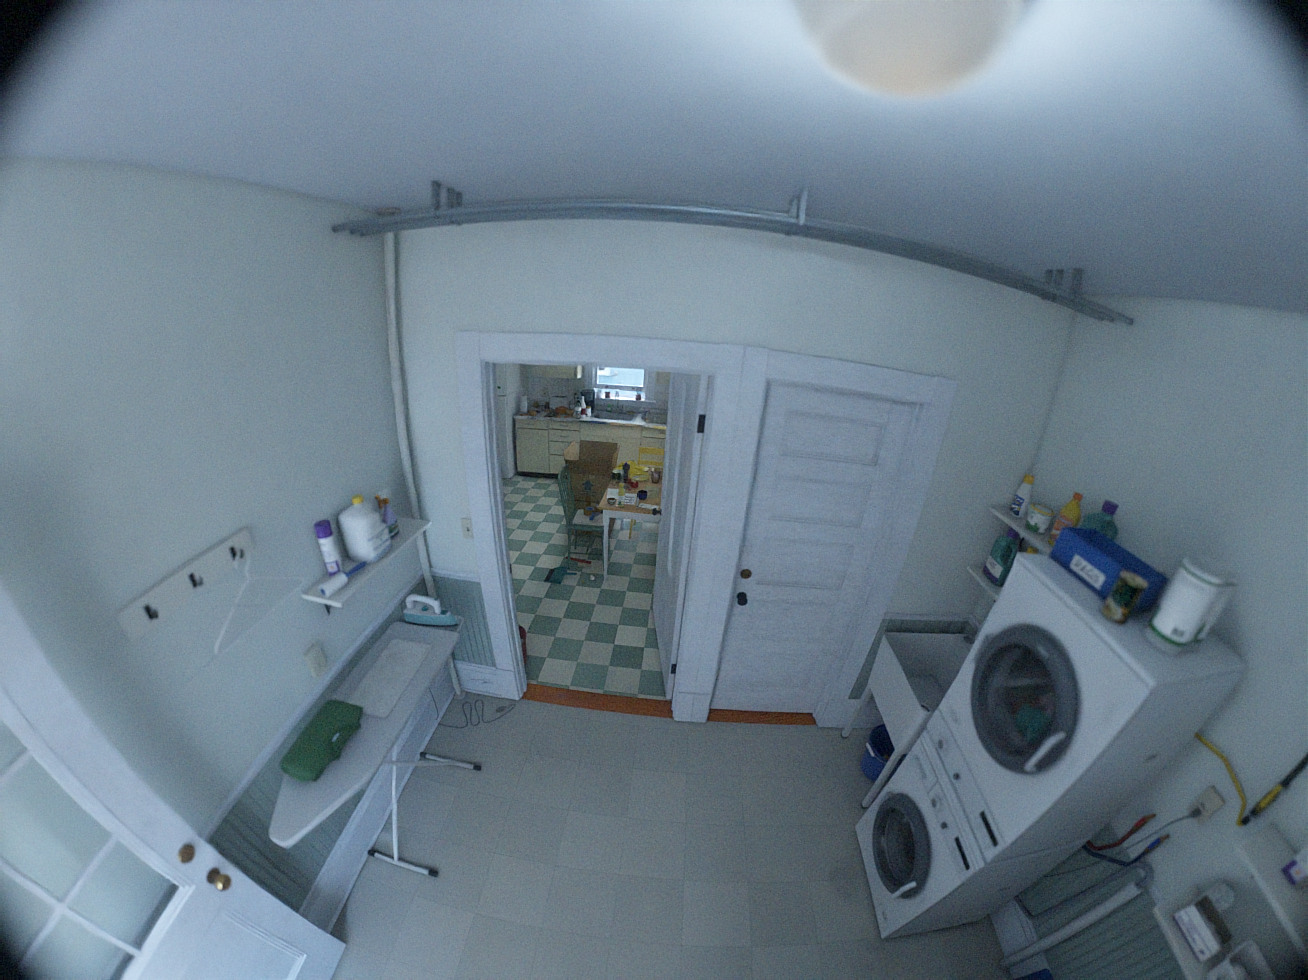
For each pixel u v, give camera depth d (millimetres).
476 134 797
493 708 2459
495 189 1264
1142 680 642
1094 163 473
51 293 356
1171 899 548
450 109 654
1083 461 1421
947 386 1611
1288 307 485
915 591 2076
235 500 985
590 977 1208
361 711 1254
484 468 1896
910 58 274
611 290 1570
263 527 1105
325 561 1360
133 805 486
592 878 1612
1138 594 750
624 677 2830
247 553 1027
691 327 1617
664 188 1263
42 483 410
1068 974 810
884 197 1032
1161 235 587
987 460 1754
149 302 605
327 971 938
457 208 1151
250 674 1033
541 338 1643
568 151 947
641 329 1630
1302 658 464
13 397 323
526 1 359
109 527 584
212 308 797
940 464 1782
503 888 1505
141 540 675
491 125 756
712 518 1940
